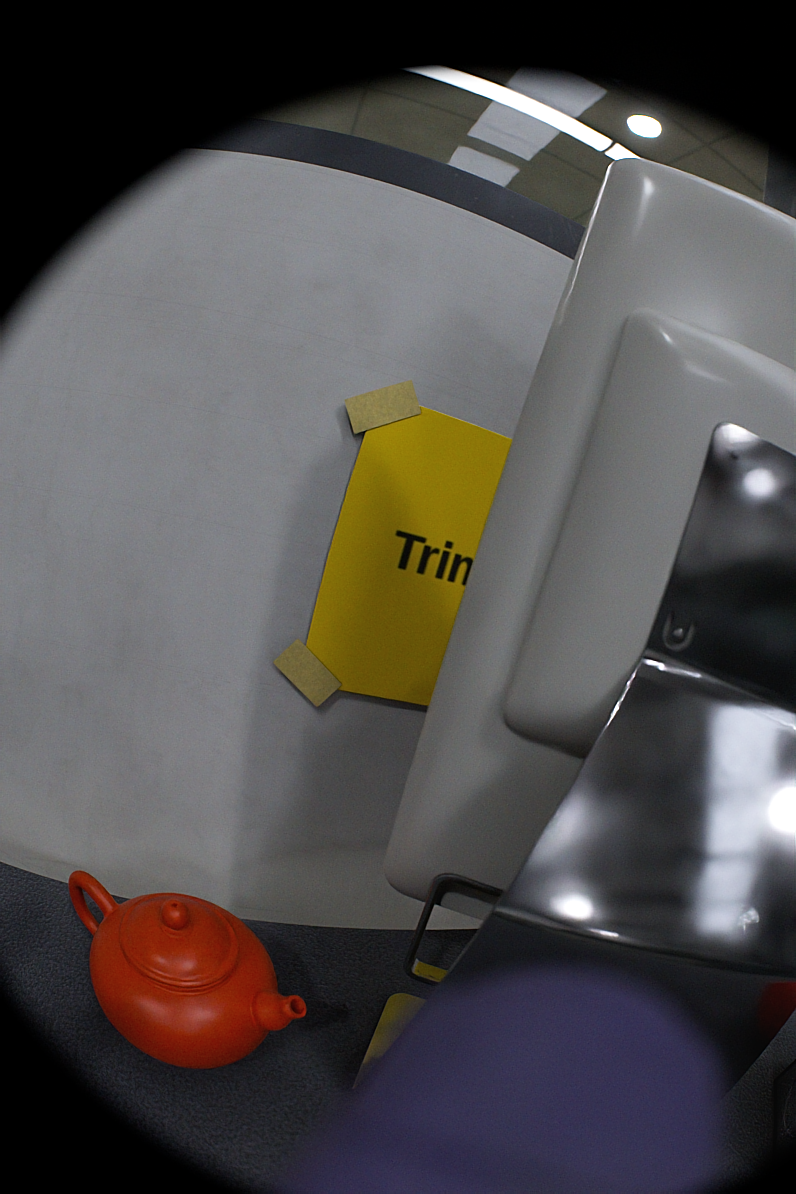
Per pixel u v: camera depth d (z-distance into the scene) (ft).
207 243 0.552
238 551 0.760
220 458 0.701
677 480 0.435
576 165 4.760
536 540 0.496
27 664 0.660
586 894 0.411
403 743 0.974
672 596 0.455
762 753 0.448
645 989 0.404
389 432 0.771
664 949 0.397
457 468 0.829
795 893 0.410
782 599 0.440
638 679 0.464
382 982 0.756
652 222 0.405
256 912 0.982
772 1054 0.708
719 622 0.453
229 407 0.678
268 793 0.908
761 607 0.444
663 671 0.465
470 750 0.544
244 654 0.816
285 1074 0.512
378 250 0.660
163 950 0.435
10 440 0.531
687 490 0.435
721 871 0.417
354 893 1.051
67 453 0.590
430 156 5.180
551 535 0.492
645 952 0.397
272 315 0.647
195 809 0.864
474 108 3.840
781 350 0.418
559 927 0.403
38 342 0.491
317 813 0.958
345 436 0.761
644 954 0.397
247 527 0.753
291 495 0.763
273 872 0.965
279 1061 0.529
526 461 0.491
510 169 5.241
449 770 0.554
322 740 0.914
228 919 0.572
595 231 0.431
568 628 0.480
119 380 0.588
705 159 3.685
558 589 0.483
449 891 0.622
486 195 0.722
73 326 0.512
